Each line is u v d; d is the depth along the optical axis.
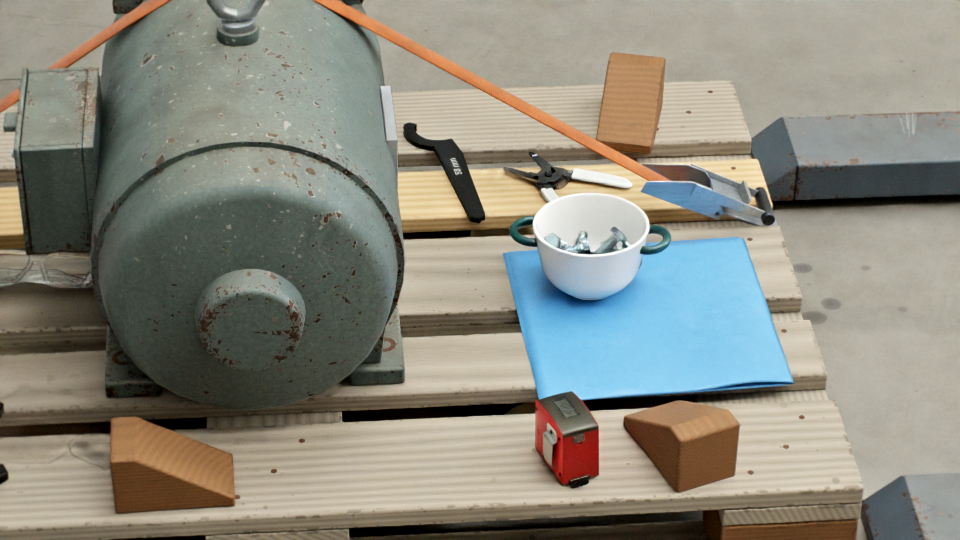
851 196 3.072
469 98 3.028
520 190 2.860
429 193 2.853
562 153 2.945
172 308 2.349
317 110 2.402
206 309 2.316
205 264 2.321
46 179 2.443
